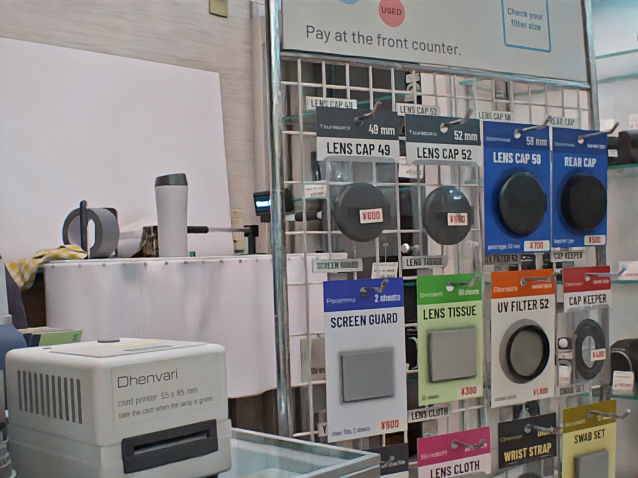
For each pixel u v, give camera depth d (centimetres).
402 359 71.2
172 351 49.8
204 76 232.9
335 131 68.9
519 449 78.6
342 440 73.1
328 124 68.6
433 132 74.4
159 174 217.1
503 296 78.4
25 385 50.2
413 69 78.6
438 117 74.7
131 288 160.4
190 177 224.7
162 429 48.4
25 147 189.0
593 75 90.0
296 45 72.8
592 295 84.8
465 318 75.4
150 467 47.3
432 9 80.1
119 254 204.8
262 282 185.4
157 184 176.1
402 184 77.8
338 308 68.4
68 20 201.5
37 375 49.3
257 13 248.0
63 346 53.8
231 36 242.0
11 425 51.8
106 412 45.4
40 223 189.6
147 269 162.2
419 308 73.0
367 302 69.7
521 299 79.5
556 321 86.1
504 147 79.2
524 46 85.7
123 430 46.2
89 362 45.9
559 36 88.3
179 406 49.5
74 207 196.9
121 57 212.4
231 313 177.7
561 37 88.4
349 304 68.9
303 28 73.2
